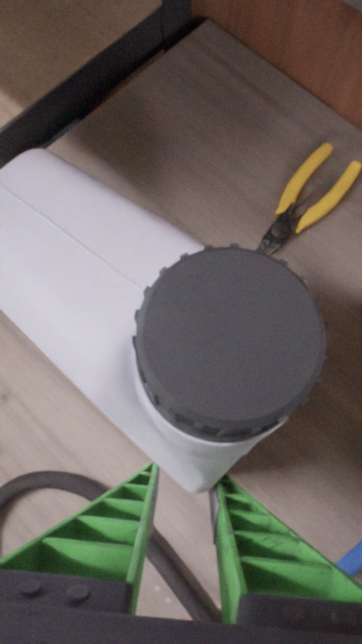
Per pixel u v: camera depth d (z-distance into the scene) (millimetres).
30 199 159
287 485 338
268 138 422
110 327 124
